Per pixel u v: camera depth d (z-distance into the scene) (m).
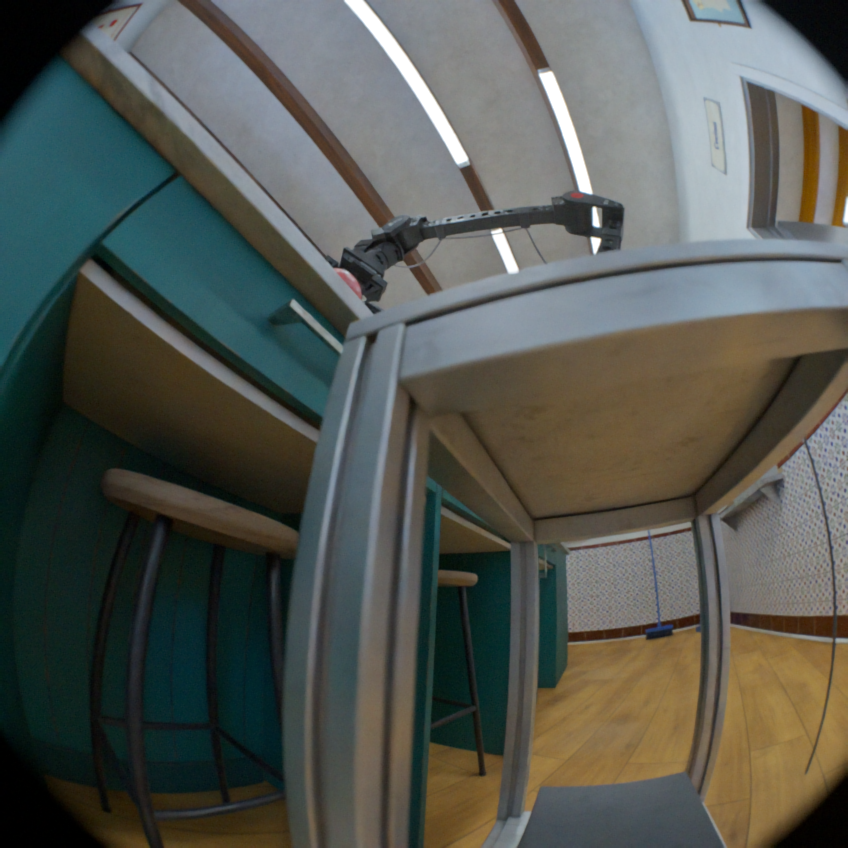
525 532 0.433
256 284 0.282
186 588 0.458
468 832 0.297
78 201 0.094
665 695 0.882
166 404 0.297
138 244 0.159
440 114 1.294
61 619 0.200
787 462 1.106
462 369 0.136
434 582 0.493
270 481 0.508
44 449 0.252
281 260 0.305
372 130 1.496
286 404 0.362
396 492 0.130
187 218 0.202
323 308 0.371
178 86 0.811
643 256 0.119
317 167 1.704
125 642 0.300
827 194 0.686
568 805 0.195
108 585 0.251
